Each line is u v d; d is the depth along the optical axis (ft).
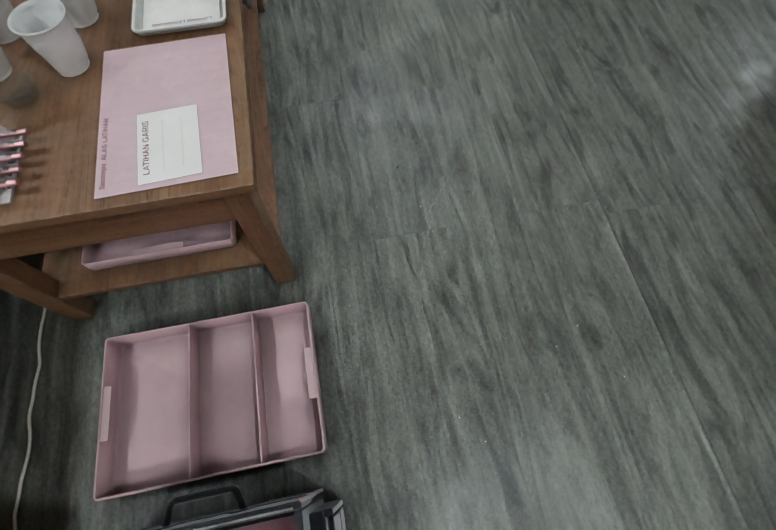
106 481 2.837
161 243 3.168
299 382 3.174
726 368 3.232
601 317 3.391
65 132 2.295
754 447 3.010
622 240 3.668
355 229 3.705
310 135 4.118
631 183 3.903
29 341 3.303
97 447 2.817
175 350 3.268
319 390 3.065
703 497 2.884
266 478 2.925
